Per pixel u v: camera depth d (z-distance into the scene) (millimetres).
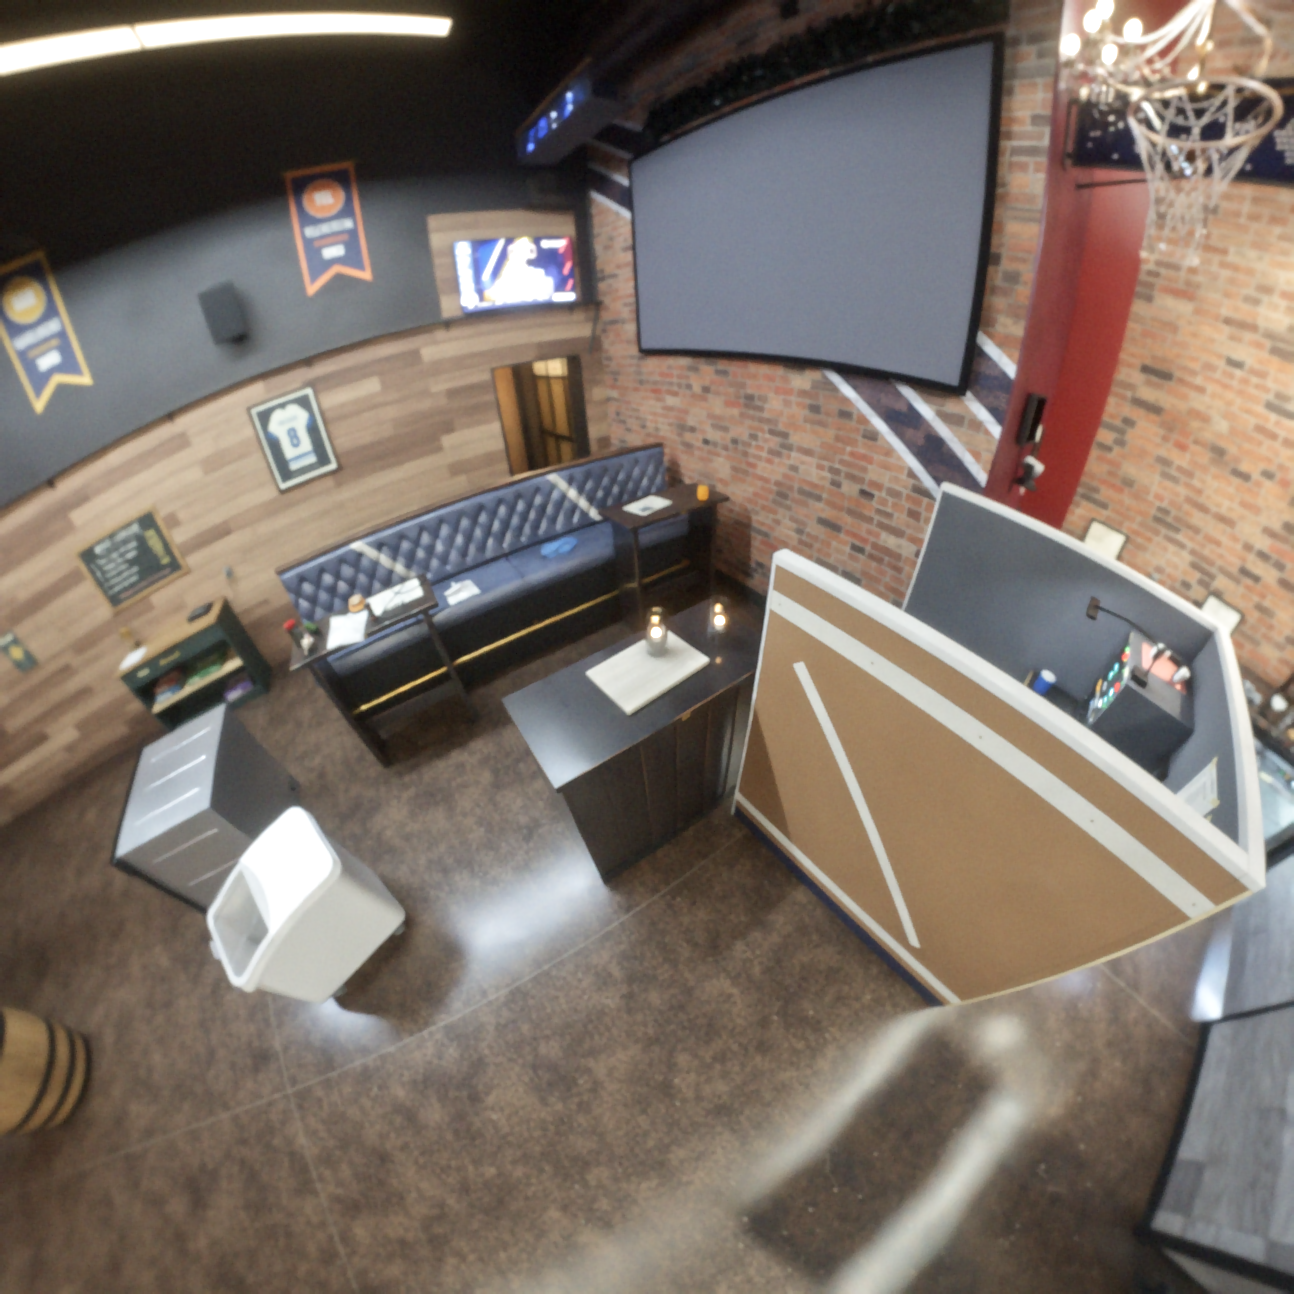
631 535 2850
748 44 1090
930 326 1524
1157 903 518
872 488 2331
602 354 3858
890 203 1281
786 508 2977
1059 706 1539
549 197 2443
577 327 3544
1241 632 1373
